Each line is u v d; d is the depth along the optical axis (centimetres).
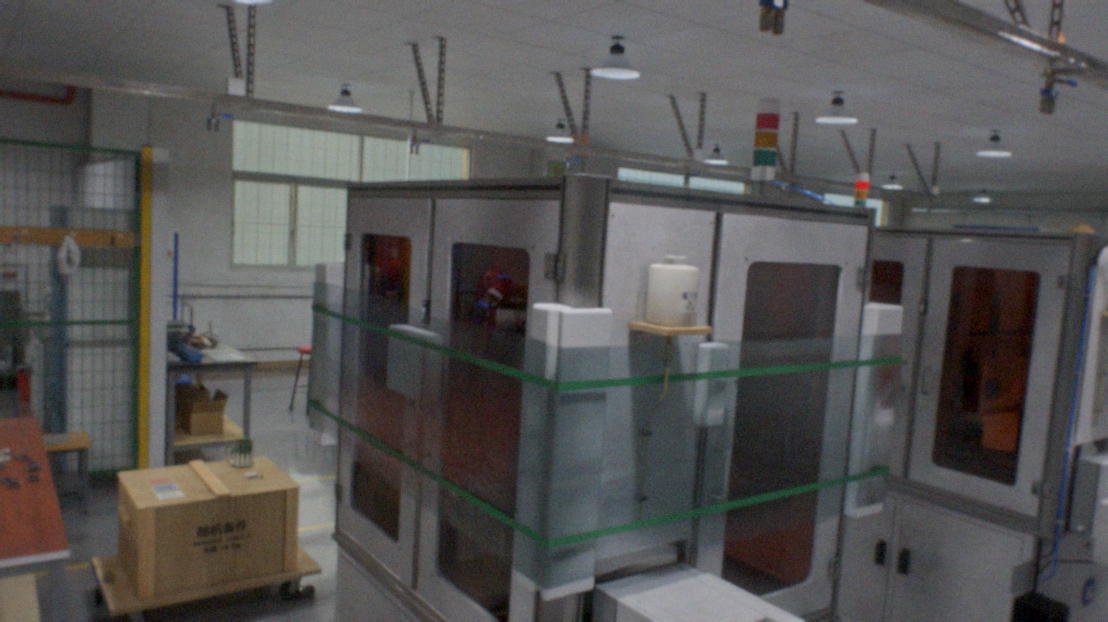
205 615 373.8
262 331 957.7
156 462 539.6
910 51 493.0
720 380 177.1
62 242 489.8
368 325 219.8
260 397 817.9
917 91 614.5
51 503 297.5
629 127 925.2
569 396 153.1
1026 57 235.8
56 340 558.6
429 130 527.5
